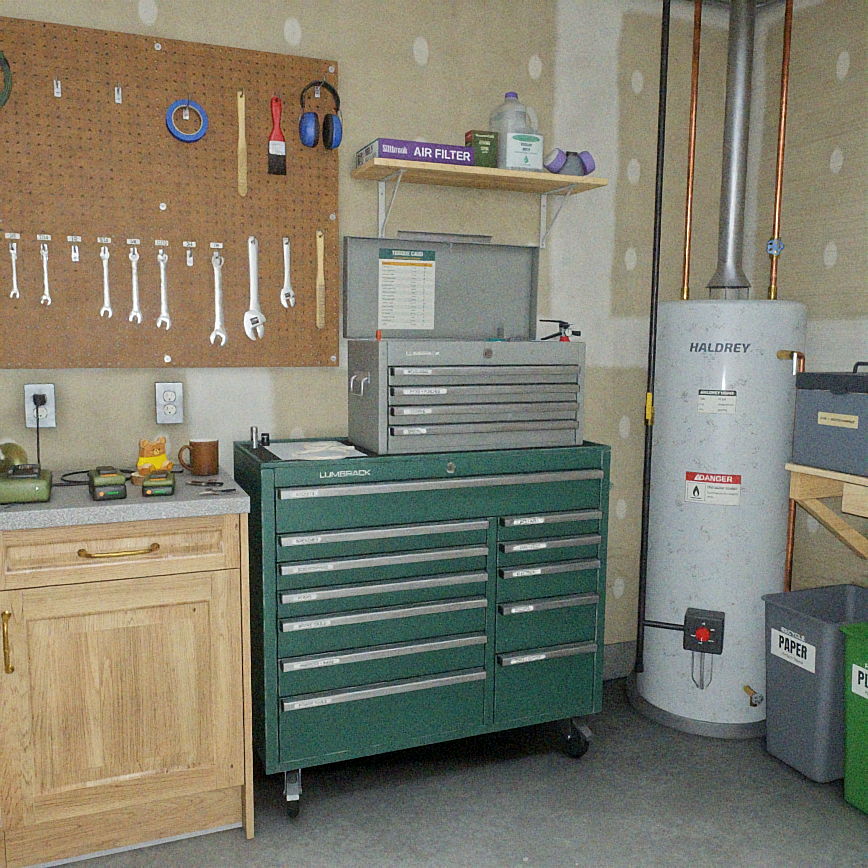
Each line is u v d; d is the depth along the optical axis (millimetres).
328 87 2473
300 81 2477
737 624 2713
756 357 2605
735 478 2654
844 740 2359
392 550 2264
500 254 2772
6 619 1865
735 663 2729
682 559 2752
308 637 2203
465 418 2412
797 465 2529
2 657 1895
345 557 2217
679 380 2708
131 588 1984
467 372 2369
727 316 2602
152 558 1997
